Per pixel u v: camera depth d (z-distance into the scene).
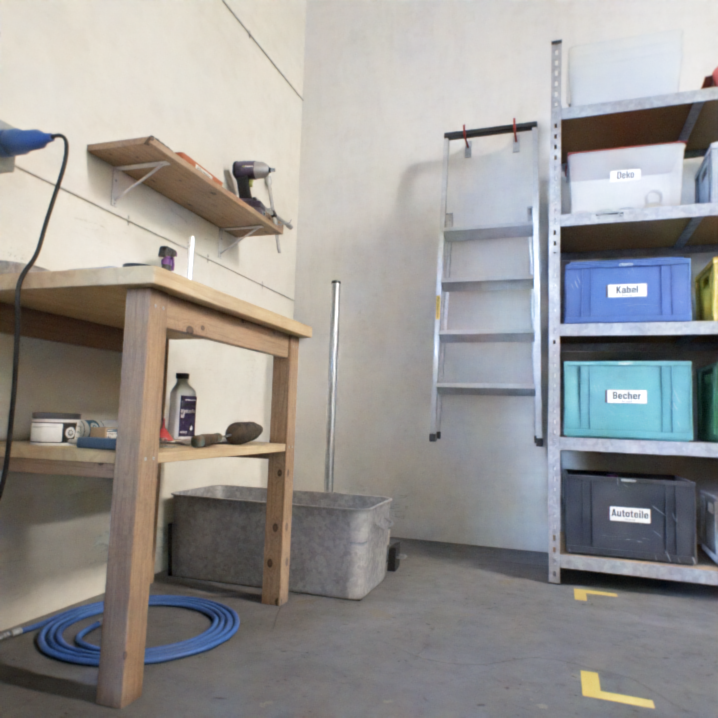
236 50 2.540
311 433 2.979
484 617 1.691
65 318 1.594
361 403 2.911
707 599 1.965
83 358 1.729
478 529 2.678
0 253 1.477
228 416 2.477
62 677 1.237
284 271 2.976
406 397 2.842
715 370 2.053
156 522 1.940
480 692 1.224
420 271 2.881
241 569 1.923
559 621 1.682
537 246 2.594
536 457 2.630
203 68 2.307
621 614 1.768
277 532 1.748
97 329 1.703
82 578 1.730
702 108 2.187
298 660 1.351
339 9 3.162
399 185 2.959
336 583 1.819
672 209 2.068
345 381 2.948
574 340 2.489
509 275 2.744
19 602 1.533
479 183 2.831
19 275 1.253
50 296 1.321
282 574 1.741
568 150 2.540
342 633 1.527
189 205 2.157
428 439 2.789
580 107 2.200
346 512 1.820
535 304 2.569
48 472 1.219
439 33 2.970
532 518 2.610
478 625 1.623
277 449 1.717
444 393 2.690
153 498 1.190
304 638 1.484
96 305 1.414
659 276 2.095
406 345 2.867
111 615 1.136
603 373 2.122
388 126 3.008
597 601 1.888
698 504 2.418
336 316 2.582
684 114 2.230
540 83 2.786
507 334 2.582
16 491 1.521
